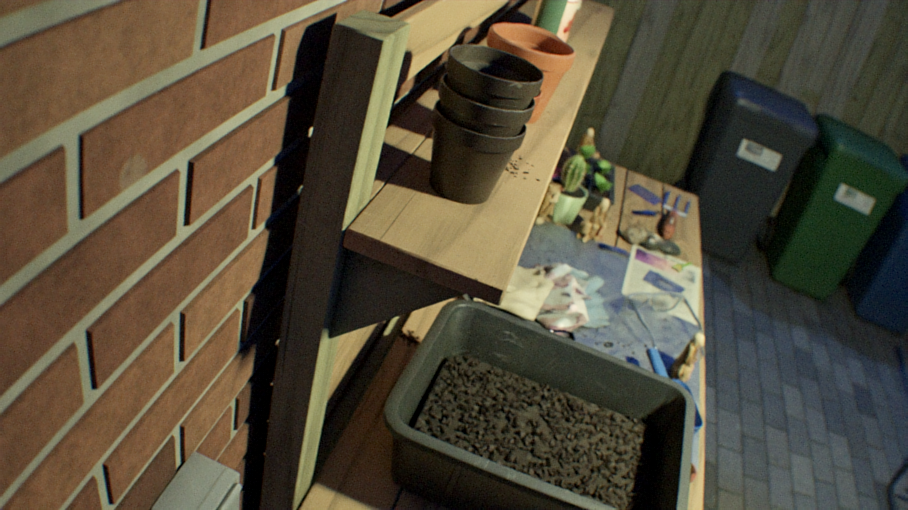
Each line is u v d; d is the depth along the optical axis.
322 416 0.821
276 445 0.790
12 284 0.305
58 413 0.376
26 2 0.239
